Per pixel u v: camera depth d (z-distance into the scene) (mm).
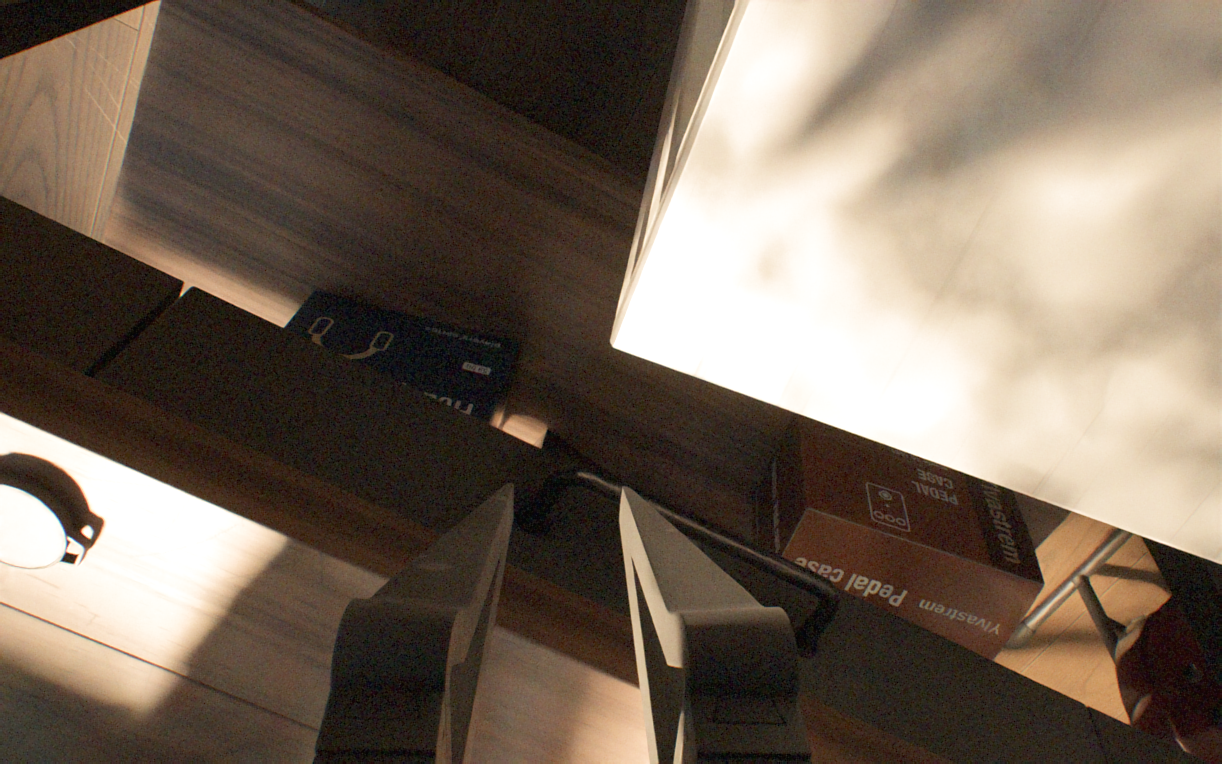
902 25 238
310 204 908
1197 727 1039
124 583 373
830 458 907
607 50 1002
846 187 259
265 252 936
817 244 268
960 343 278
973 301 272
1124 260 262
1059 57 239
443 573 202
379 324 927
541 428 1009
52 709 413
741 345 285
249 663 389
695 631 178
